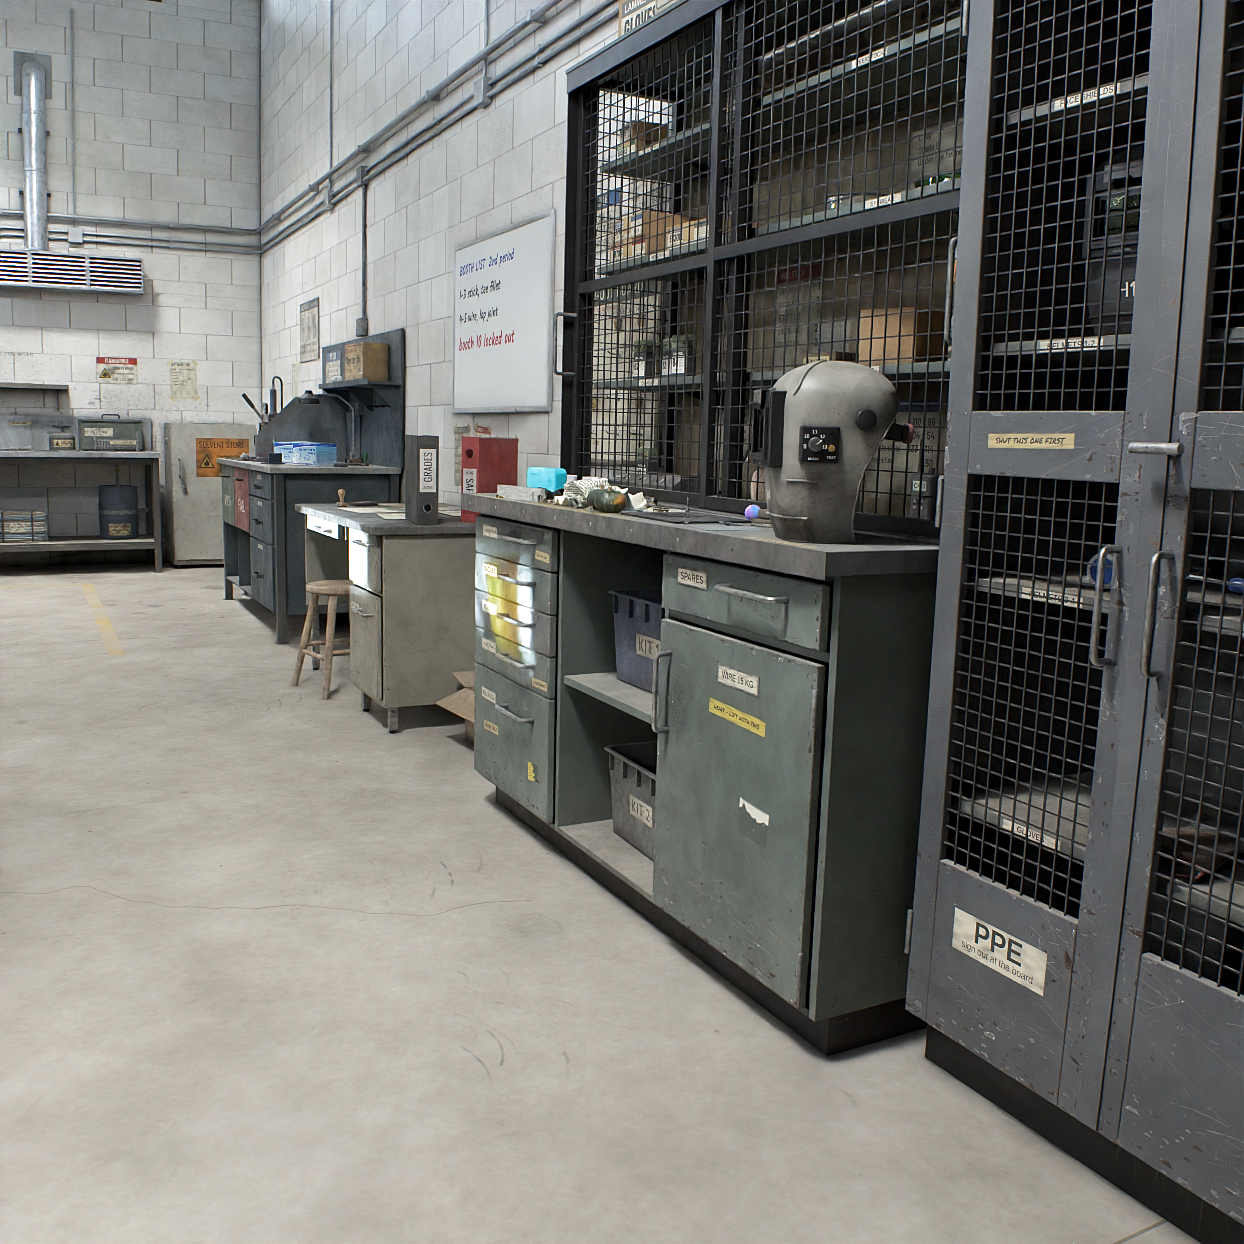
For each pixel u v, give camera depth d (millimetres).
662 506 2915
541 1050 2072
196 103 8897
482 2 4852
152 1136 1767
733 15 2768
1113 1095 1642
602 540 2903
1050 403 1967
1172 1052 1551
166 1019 2129
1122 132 1798
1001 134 1757
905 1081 1994
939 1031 2039
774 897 2075
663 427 3568
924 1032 2166
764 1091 1956
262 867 2900
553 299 4344
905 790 2036
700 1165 1747
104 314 8828
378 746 4055
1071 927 1702
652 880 2620
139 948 2418
